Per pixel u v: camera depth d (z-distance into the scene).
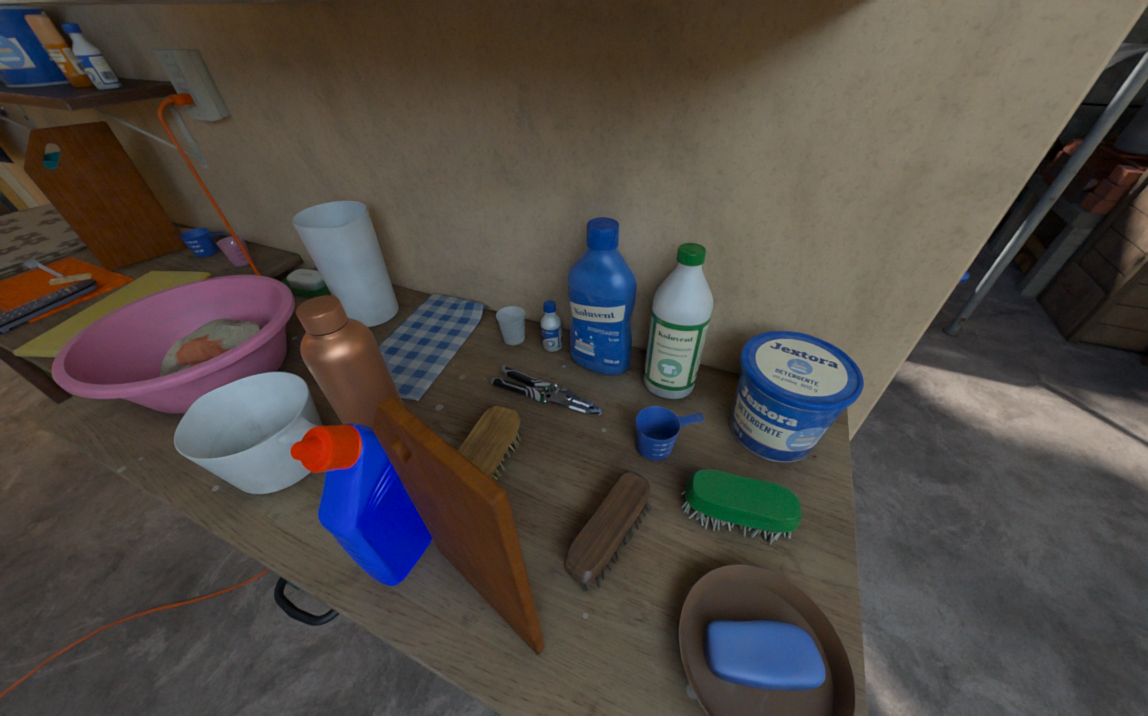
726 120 0.502
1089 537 1.241
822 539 0.498
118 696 0.994
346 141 0.769
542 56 0.543
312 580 0.472
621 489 0.509
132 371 0.700
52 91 0.781
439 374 0.732
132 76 0.907
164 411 0.657
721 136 0.514
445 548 0.441
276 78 0.746
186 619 1.117
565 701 0.387
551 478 0.568
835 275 0.559
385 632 0.432
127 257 1.011
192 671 1.029
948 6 0.377
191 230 1.051
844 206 0.506
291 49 0.696
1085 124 2.194
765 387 0.506
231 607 1.138
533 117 0.597
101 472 1.479
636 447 0.605
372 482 0.380
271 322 0.673
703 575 0.445
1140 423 1.563
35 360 0.751
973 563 1.191
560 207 0.669
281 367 0.754
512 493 0.552
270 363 0.712
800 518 0.473
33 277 0.979
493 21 0.541
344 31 0.636
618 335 0.662
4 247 1.095
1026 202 2.407
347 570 0.480
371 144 0.749
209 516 0.534
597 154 0.592
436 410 0.667
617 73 0.519
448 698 0.980
